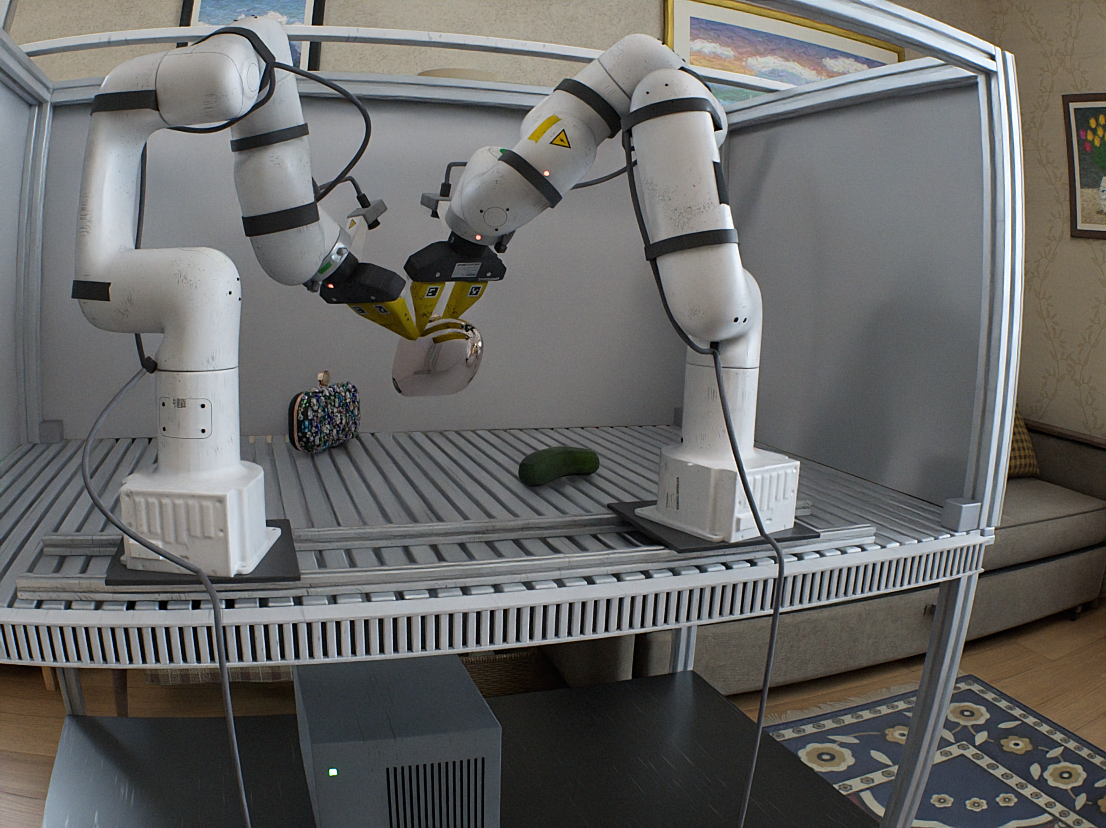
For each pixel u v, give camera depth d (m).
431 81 1.414
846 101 1.241
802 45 2.740
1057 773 1.525
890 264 1.201
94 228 0.710
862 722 1.933
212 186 1.364
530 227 1.557
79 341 1.330
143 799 1.149
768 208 1.504
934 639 1.050
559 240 1.579
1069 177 2.717
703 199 0.774
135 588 0.692
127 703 1.733
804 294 1.415
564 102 0.906
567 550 0.908
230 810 1.169
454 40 1.189
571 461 1.206
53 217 1.276
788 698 2.095
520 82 2.495
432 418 1.559
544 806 1.263
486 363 1.574
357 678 1.210
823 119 1.326
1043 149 2.860
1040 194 2.921
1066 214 2.789
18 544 0.797
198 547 0.697
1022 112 2.942
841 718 1.963
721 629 1.933
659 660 1.895
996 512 0.998
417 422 1.551
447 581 0.782
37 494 1.003
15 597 0.673
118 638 0.649
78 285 0.710
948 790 1.568
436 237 1.506
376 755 1.042
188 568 0.671
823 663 2.047
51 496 0.991
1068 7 2.481
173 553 0.697
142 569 0.699
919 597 2.117
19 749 1.527
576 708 1.601
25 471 1.134
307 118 1.395
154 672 1.664
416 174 1.474
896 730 1.875
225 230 1.384
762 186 1.517
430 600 0.760
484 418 1.590
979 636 2.239
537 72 2.504
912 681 2.146
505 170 0.902
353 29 1.139
